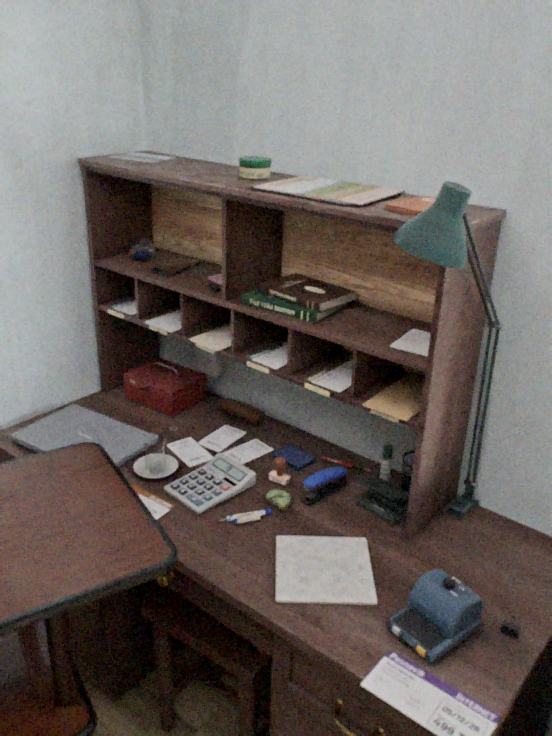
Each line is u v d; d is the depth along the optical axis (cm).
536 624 135.1
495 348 151.4
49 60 177.4
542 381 151.6
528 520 164.3
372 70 154.7
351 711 131.5
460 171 148.8
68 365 209.3
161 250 212.4
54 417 198.4
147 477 174.0
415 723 117.2
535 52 132.4
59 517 131.7
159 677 187.6
